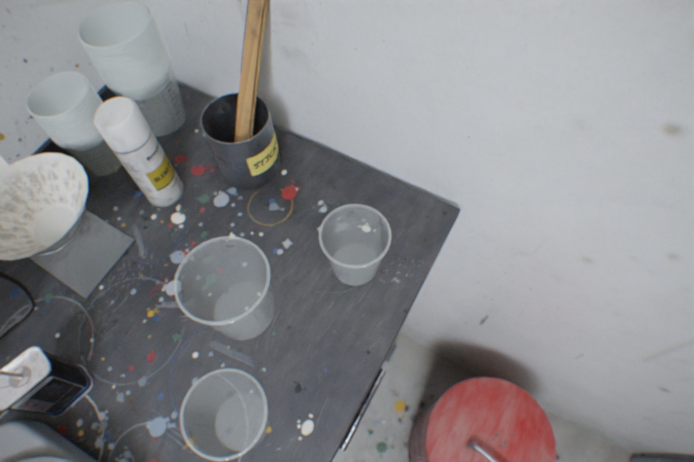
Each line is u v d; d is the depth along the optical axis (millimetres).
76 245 711
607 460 1356
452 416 1018
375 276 689
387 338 643
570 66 469
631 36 408
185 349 636
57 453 516
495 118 582
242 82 672
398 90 630
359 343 639
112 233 722
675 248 594
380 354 632
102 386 610
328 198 757
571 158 570
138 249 712
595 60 448
